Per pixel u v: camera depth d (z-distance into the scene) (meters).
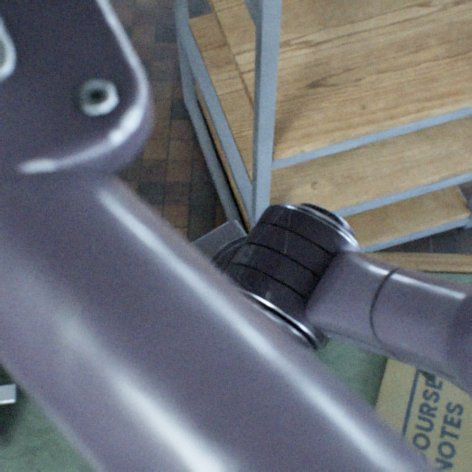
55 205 0.086
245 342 0.079
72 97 0.092
